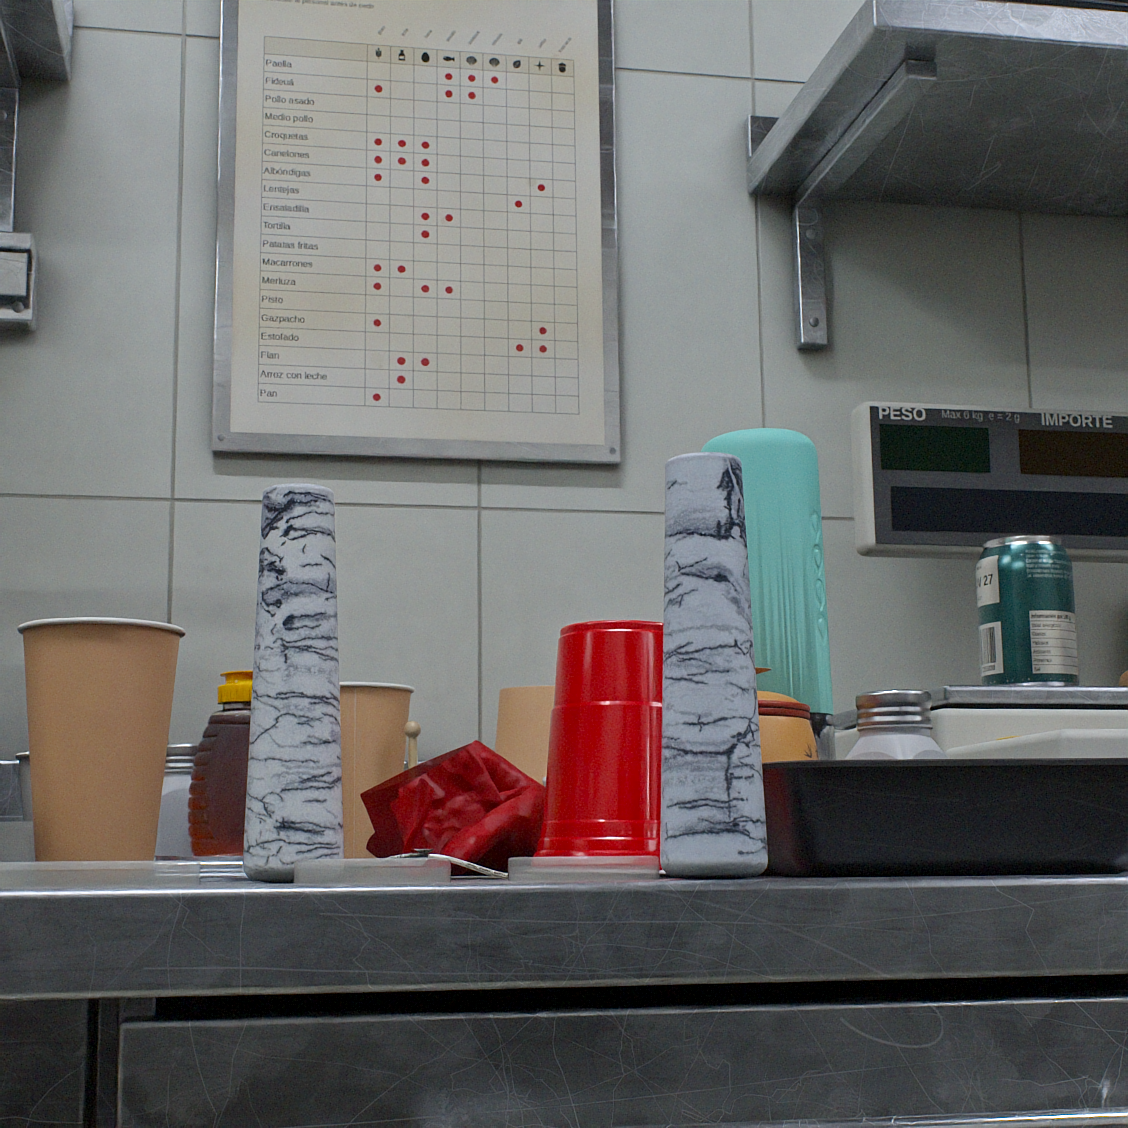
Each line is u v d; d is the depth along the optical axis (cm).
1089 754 88.2
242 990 62.3
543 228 143.5
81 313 136.3
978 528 129.6
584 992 125.3
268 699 74.5
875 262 150.0
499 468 140.6
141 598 133.5
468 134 143.6
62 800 88.1
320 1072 63.7
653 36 149.6
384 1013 64.8
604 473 142.2
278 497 76.2
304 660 74.7
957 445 130.4
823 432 146.4
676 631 70.4
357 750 120.3
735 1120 66.3
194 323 137.9
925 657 144.7
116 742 88.6
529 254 142.9
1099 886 69.0
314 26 142.7
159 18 141.6
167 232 138.7
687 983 65.5
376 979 63.2
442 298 140.8
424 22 144.6
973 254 151.9
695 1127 62.3
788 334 147.3
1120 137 137.7
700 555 70.4
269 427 136.4
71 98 139.1
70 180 137.9
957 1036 68.5
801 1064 67.1
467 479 140.0
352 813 120.0
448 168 142.8
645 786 78.8
